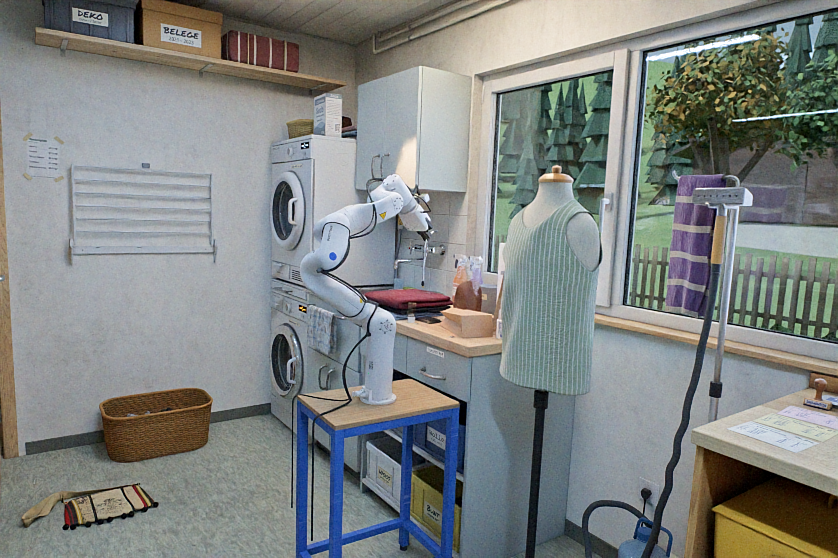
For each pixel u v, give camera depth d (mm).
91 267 3058
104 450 3087
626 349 2168
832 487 1050
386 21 3284
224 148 3381
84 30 2700
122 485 2715
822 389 1443
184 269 3337
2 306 2841
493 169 2836
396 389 2086
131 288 3185
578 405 2369
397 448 2803
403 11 3108
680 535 2013
